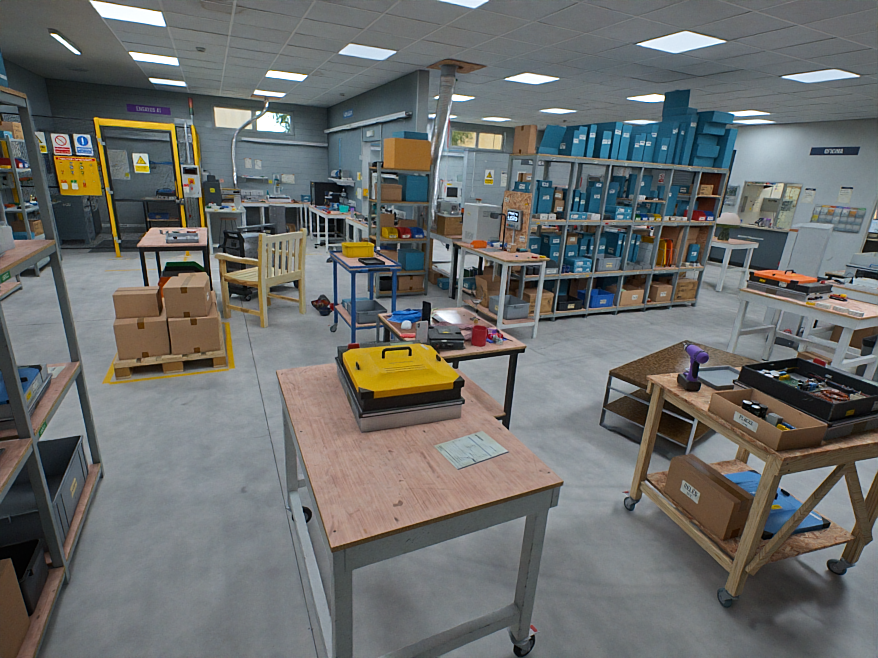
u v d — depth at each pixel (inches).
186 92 392.40
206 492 97.57
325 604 64.73
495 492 53.35
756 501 70.39
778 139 379.34
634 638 71.57
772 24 151.08
